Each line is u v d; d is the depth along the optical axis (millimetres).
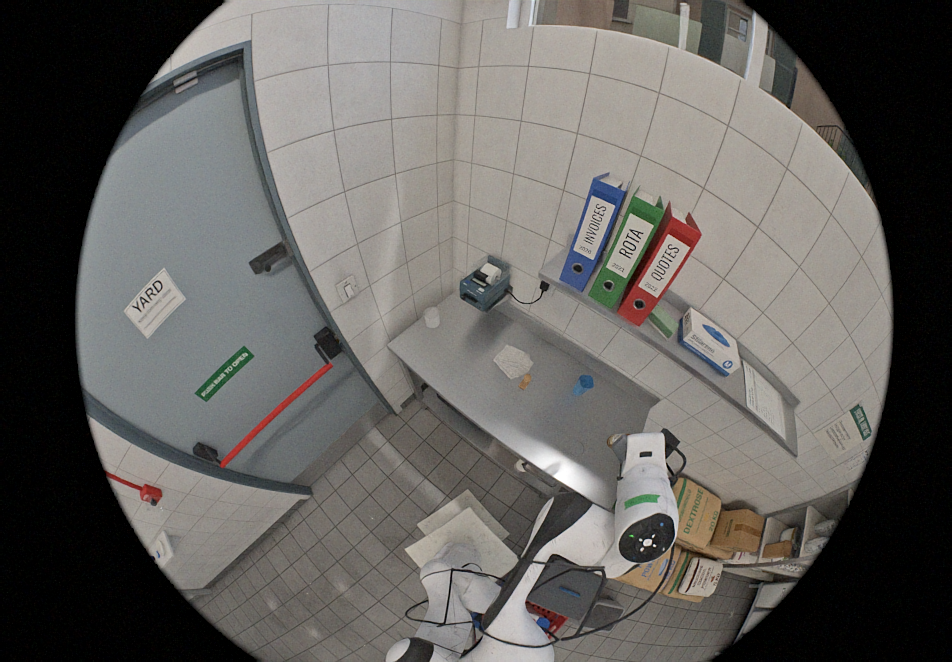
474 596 328
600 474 739
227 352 489
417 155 716
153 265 183
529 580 183
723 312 518
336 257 694
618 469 747
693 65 195
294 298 669
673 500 174
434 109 630
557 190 699
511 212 869
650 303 500
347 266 752
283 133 330
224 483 480
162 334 249
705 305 559
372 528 1094
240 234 405
